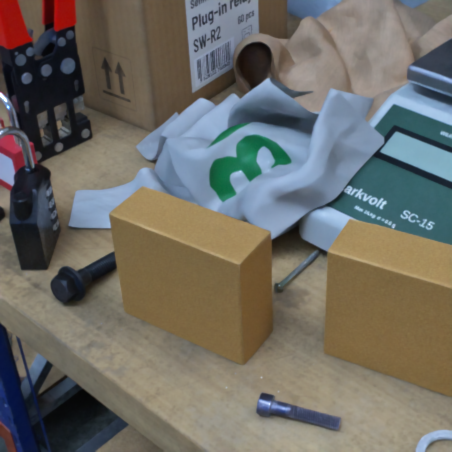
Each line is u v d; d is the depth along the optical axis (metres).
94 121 0.764
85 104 0.783
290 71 0.743
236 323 0.502
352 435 0.477
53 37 0.673
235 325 0.503
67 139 0.721
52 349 0.563
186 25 0.719
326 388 0.505
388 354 0.500
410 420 0.484
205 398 0.503
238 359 0.520
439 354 0.480
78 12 0.720
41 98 0.684
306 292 0.572
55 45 0.671
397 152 0.582
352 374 0.513
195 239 0.490
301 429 0.482
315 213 0.578
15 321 0.586
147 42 0.688
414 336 0.482
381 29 0.794
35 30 0.772
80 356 0.536
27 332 0.580
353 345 0.510
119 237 0.520
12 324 0.593
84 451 1.361
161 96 0.727
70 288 0.559
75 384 1.516
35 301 0.577
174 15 0.702
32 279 0.596
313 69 0.745
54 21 0.661
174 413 0.496
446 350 0.476
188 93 0.756
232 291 0.487
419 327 0.476
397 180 0.570
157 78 0.714
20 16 0.634
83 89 0.710
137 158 0.712
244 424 0.487
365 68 0.791
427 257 0.469
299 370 0.518
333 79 0.752
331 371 0.516
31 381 1.410
